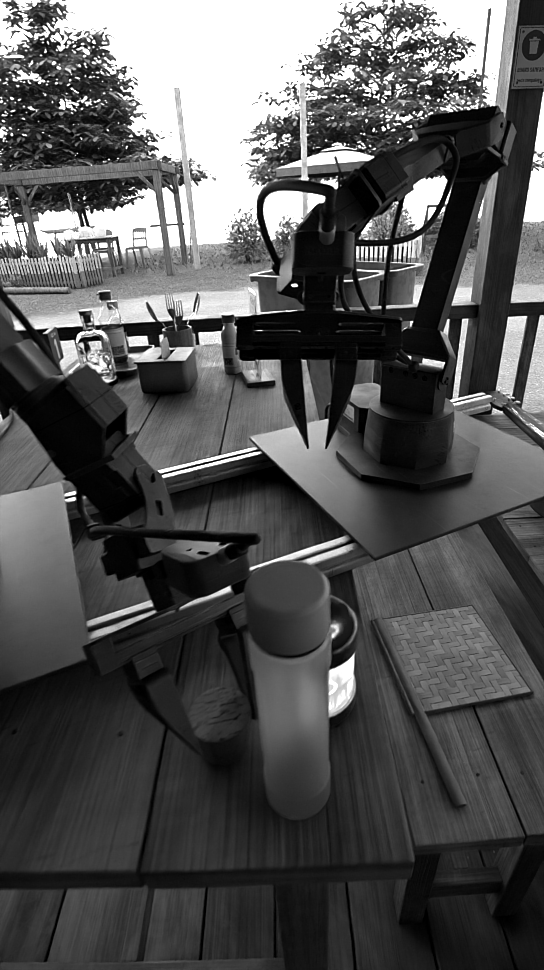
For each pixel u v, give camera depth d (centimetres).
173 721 36.0
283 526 68.5
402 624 90.9
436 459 71.5
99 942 86.7
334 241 35.8
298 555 57.8
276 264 48.6
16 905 92.0
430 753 70.0
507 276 157.6
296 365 43.4
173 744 41.4
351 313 43.2
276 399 111.8
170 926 88.4
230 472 80.5
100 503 40.5
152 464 86.9
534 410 287.1
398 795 36.9
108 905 91.6
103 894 93.2
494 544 129.4
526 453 75.6
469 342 173.8
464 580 100.9
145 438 96.7
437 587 99.6
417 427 68.4
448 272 66.7
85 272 860.4
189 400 114.2
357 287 63.0
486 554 176.5
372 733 41.4
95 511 73.5
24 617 50.2
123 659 35.8
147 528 34.9
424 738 72.0
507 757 68.8
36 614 50.5
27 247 864.2
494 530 128.9
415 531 59.7
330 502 66.3
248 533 28.3
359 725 42.1
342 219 46.2
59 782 39.0
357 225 47.7
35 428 37.6
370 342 44.5
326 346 44.8
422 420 67.9
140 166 843.1
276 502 73.9
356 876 33.9
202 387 121.7
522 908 87.9
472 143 56.4
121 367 139.6
